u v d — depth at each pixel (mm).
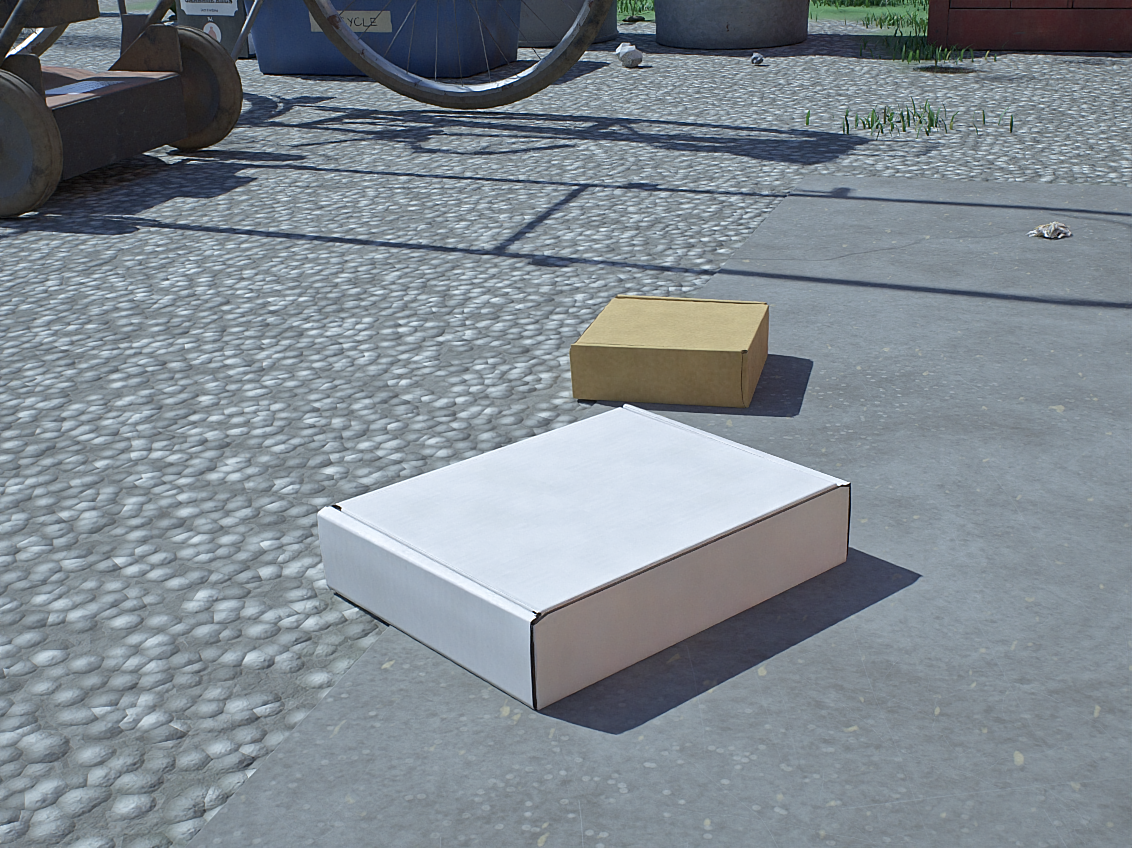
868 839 718
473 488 985
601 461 1022
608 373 1292
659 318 1356
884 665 870
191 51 2442
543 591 844
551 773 778
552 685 838
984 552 1004
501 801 756
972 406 1263
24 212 2050
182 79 2465
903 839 718
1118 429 1204
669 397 1288
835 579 973
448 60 3225
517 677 837
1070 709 820
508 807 751
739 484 977
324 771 786
